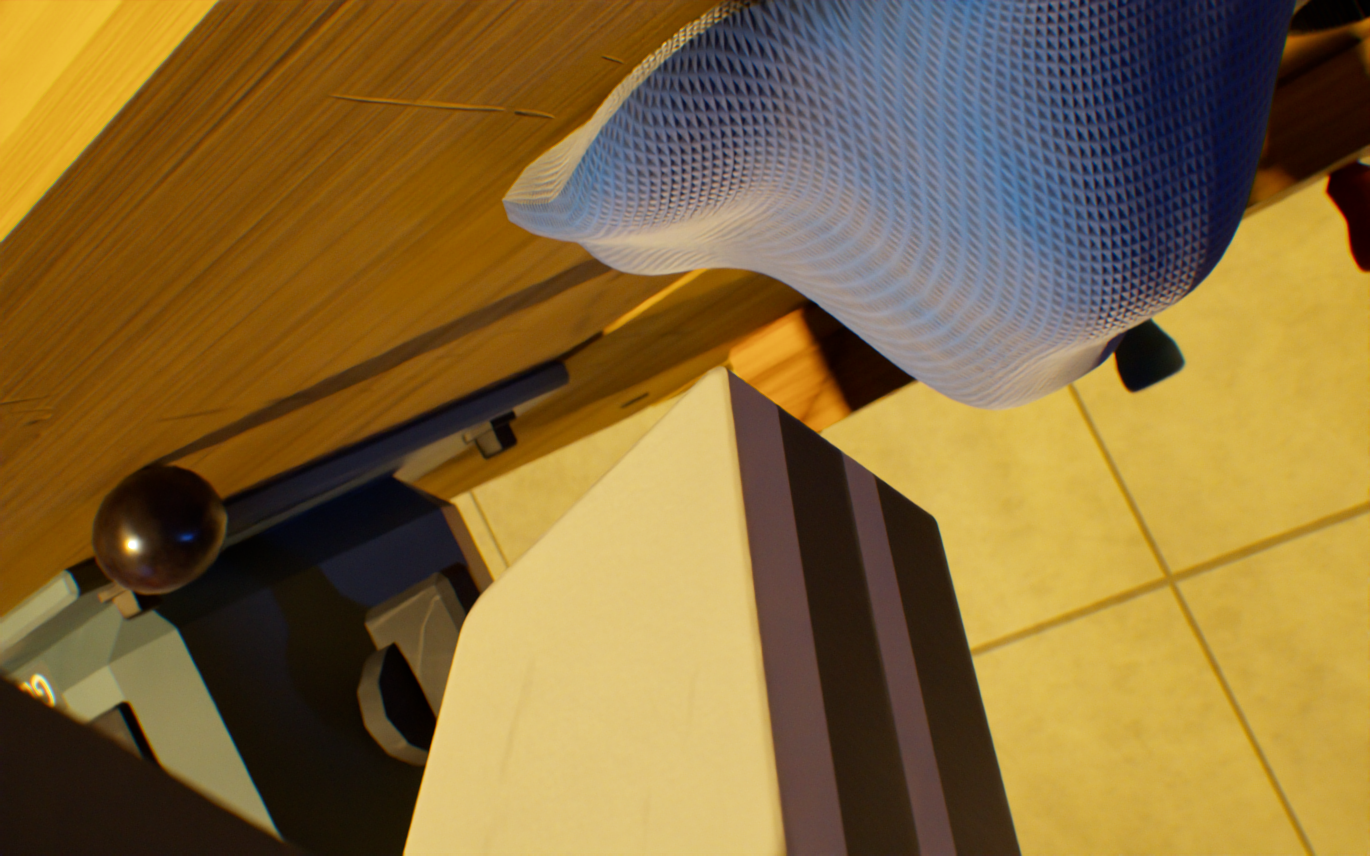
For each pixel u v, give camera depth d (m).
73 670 0.449
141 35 0.145
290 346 0.283
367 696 0.428
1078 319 0.209
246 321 0.252
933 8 0.192
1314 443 0.863
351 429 0.405
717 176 0.207
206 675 0.429
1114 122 0.199
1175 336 0.892
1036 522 0.973
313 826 0.431
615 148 0.203
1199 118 0.203
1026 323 0.211
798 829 0.084
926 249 0.210
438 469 0.592
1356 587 0.871
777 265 0.234
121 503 0.316
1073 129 0.198
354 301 0.274
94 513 0.345
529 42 0.191
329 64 0.167
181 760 0.429
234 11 0.144
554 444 0.727
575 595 0.111
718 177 0.207
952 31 0.192
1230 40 0.201
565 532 0.117
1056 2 0.190
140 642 0.431
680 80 0.200
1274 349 0.862
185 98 0.158
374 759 0.442
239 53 0.154
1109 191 0.201
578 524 0.116
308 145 0.188
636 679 0.100
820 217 0.215
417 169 0.218
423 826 0.110
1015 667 1.009
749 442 0.107
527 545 1.232
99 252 0.188
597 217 0.209
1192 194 0.206
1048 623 0.987
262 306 0.248
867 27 0.197
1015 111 0.196
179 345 0.246
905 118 0.202
